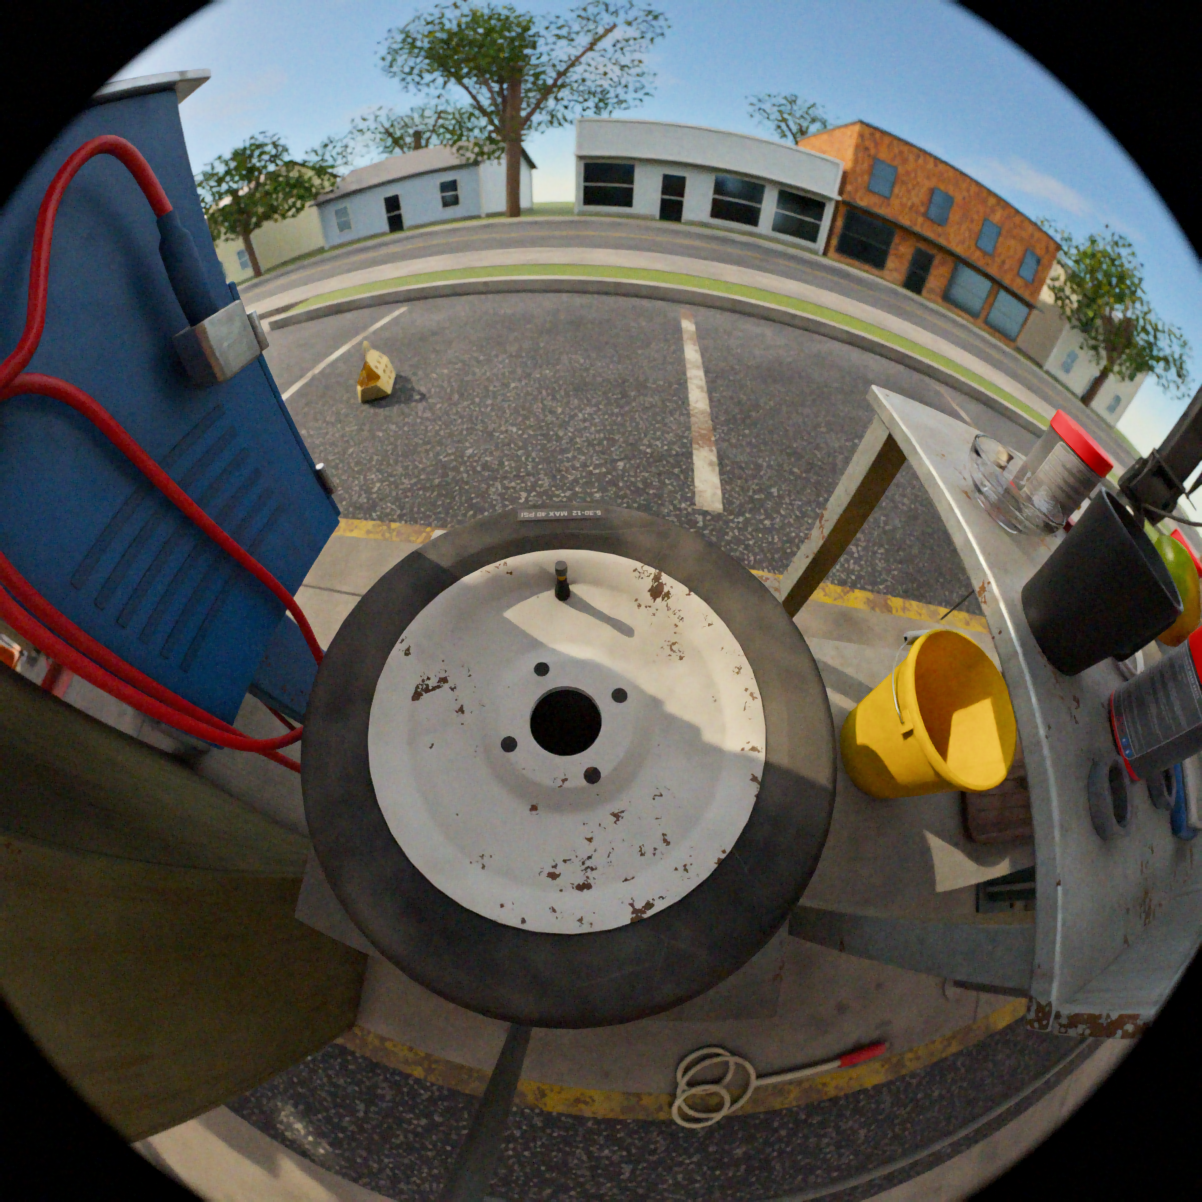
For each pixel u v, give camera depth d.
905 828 0.487
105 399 0.117
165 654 0.207
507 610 0.372
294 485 0.340
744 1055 0.467
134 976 0.112
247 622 0.303
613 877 0.246
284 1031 0.286
